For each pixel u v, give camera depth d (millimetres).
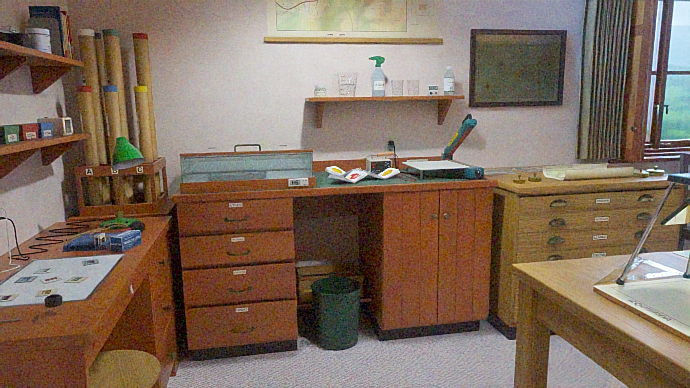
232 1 2792
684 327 868
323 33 2911
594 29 3127
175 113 2838
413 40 3007
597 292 1058
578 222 2640
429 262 2645
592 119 3234
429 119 3132
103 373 1606
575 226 2641
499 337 2773
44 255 1812
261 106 2922
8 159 1794
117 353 1731
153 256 2035
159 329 2081
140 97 2547
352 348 2677
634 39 3212
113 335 1958
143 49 2616
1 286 1503
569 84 3273
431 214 2599
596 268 1216
